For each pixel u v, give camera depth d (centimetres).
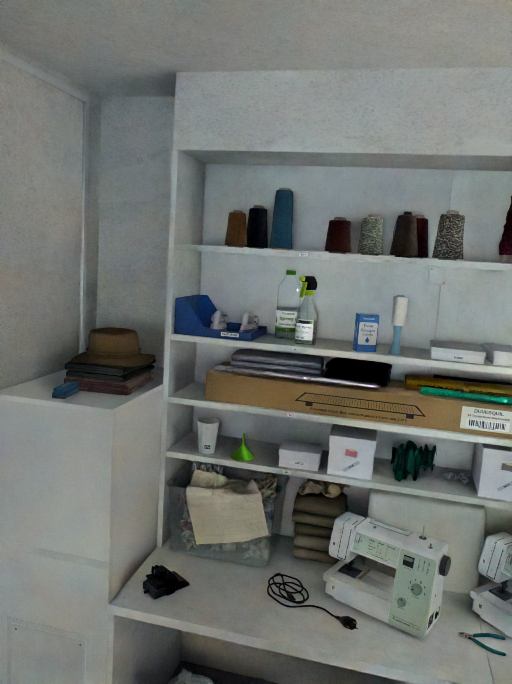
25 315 209.9
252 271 238.1
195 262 239.0
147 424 213.5
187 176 220.7
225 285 241.8
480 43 162.2
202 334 218.1
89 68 208.1
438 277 216.6
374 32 159.2
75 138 230.0
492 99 181.7
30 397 192.2
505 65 178.2
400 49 170.5
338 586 202.4
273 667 262.8
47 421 191.7
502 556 194.0
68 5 154.3
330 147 195.9
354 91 191.5
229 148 204.4
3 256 195.0
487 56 171.7
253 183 233.0
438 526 213.1
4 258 195.6
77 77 220.2
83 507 192.8
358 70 190.3
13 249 199.7
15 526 200.8
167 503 234.9
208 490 220.6
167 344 220.5
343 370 215.9
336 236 202.4
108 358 207.5
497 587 204.0
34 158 206.0
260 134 201.1
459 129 185.2
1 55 182.5
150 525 226.4
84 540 194.5
